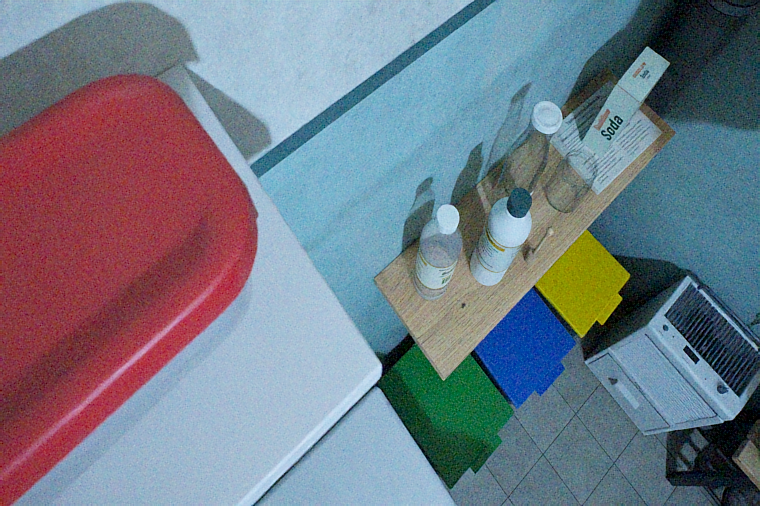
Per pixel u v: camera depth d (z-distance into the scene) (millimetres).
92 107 171
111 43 235
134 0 229
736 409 1318
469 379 1392
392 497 889
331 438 925
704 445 1745
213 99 305
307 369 204
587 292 1503
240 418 196
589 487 1682
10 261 152
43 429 130
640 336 1473
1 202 160
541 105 669
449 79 525
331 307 215
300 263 223
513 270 830
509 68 629
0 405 136
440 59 481
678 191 1405
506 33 551
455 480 1289
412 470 907
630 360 1577
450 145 662
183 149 165
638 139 929
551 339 1443
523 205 629
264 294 217
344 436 927
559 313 1485
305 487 892
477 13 471
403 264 829
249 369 204
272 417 197
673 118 1298
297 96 362
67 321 145
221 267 149
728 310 1396
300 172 435
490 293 813
